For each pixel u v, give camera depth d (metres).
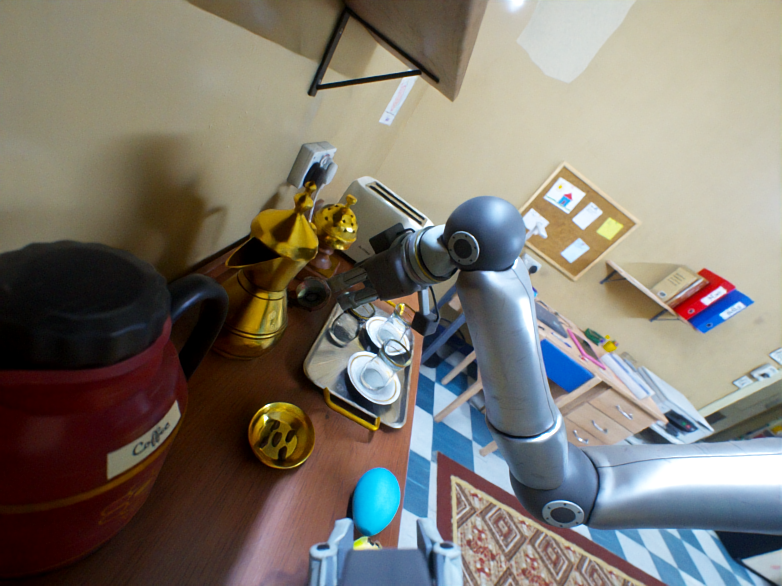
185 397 0.243
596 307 2.304
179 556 0.296
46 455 0.160
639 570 1.967
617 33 1.611
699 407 2.539
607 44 1.637
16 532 0.180
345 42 0.536
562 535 1.817
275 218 0.385
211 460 0.365
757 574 2.781
